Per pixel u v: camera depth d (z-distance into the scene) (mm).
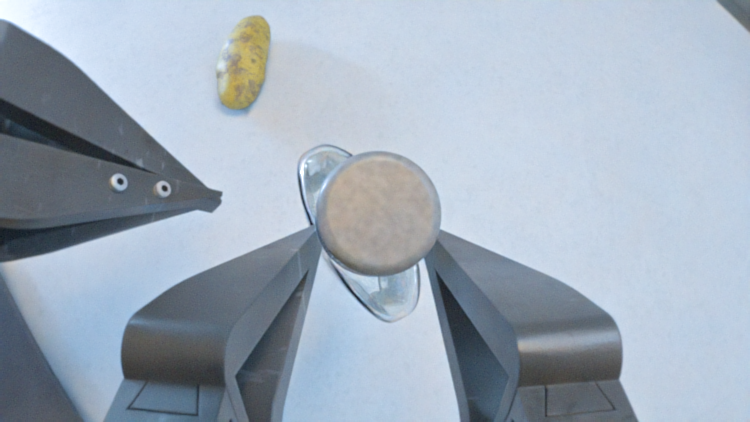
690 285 375
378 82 420
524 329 72
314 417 329
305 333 348
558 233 383
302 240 124
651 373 349
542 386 71
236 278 94
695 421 337
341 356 344
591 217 390
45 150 92
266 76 416
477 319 91
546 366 70
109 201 104
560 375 70
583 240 383
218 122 399
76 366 328
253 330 84
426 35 440
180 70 414
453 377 113
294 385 335
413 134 405
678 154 416
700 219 396
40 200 89
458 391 108
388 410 333
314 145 397
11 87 87
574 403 67
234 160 389
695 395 344
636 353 354
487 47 440
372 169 114
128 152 111
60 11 434
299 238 126
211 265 360
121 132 110
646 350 355
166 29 429
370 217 112
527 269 99
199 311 77
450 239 125
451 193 389
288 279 108
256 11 440
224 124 399
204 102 405
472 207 387
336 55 427
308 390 335
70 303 343
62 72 98
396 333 351
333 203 112
